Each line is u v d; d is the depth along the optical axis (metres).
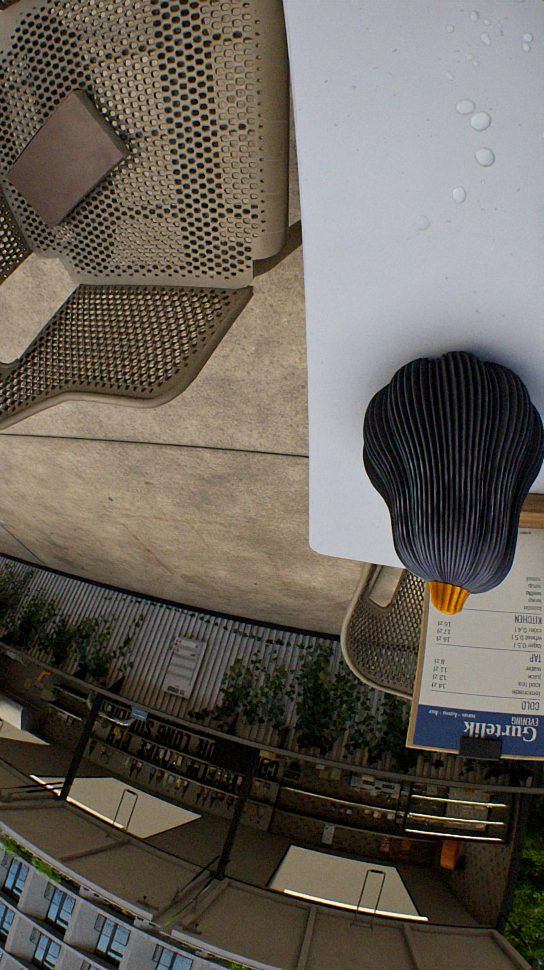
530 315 0.183
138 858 2.242
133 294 0.552
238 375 1.248
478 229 0.158
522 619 0.266
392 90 0.118
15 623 3.927
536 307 0.178
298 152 0.154
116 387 0.498
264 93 0.306
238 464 1.651
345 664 3.143
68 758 4.818
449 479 0.191
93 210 0.465
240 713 3.081
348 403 0.284
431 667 0.275
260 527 2.051
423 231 0.169
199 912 1.657
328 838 3.943
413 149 0.137
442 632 0.286
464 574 0.177
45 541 3.531
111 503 2.337
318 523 0.434
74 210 0.475
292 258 0.875
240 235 0.856
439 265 0.181
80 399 0.502
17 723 5.220
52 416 1.733
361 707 2.911
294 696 3.075
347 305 0.219
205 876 2.213
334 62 0.114
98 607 4.002
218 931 1.520
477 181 0.139
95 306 0.556
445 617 0.291
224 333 0.505
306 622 3.221
